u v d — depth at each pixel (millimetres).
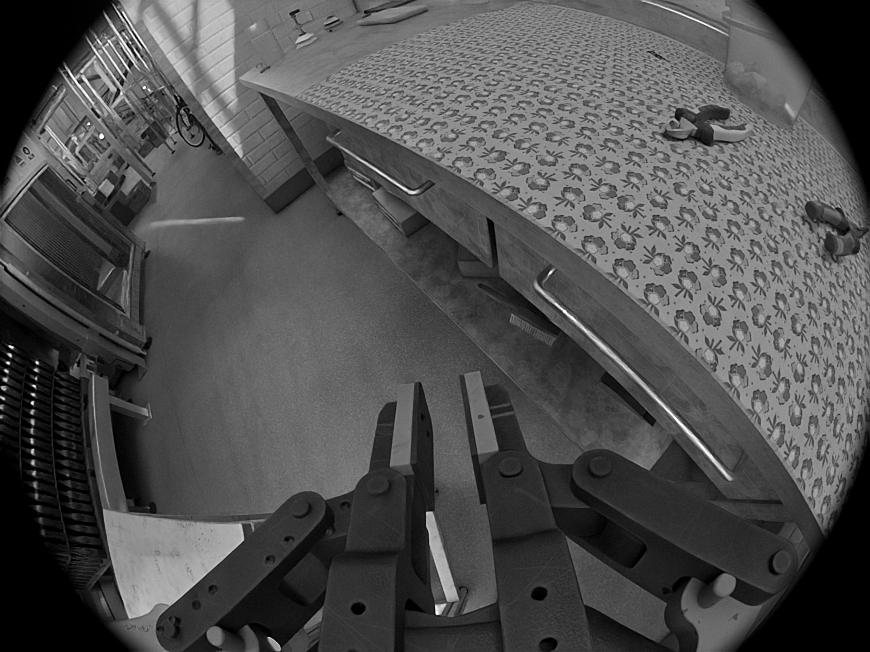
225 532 217
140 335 1541
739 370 144
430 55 424
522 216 232
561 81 314
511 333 951
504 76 340
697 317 168
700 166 217
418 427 83
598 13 468
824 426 95
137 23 461
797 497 93
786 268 155
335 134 505
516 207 236
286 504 62
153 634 111
